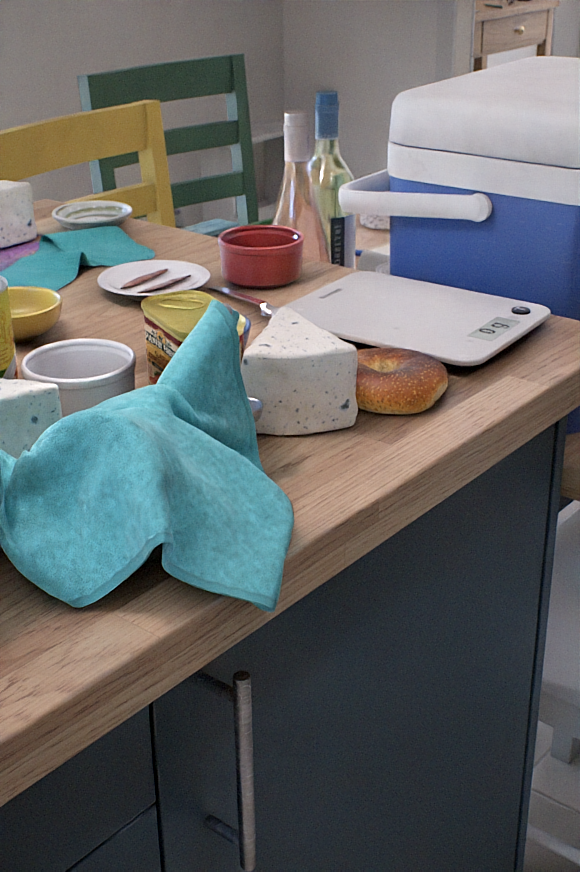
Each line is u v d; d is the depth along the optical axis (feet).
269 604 2.348
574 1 18.885
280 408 2.967
